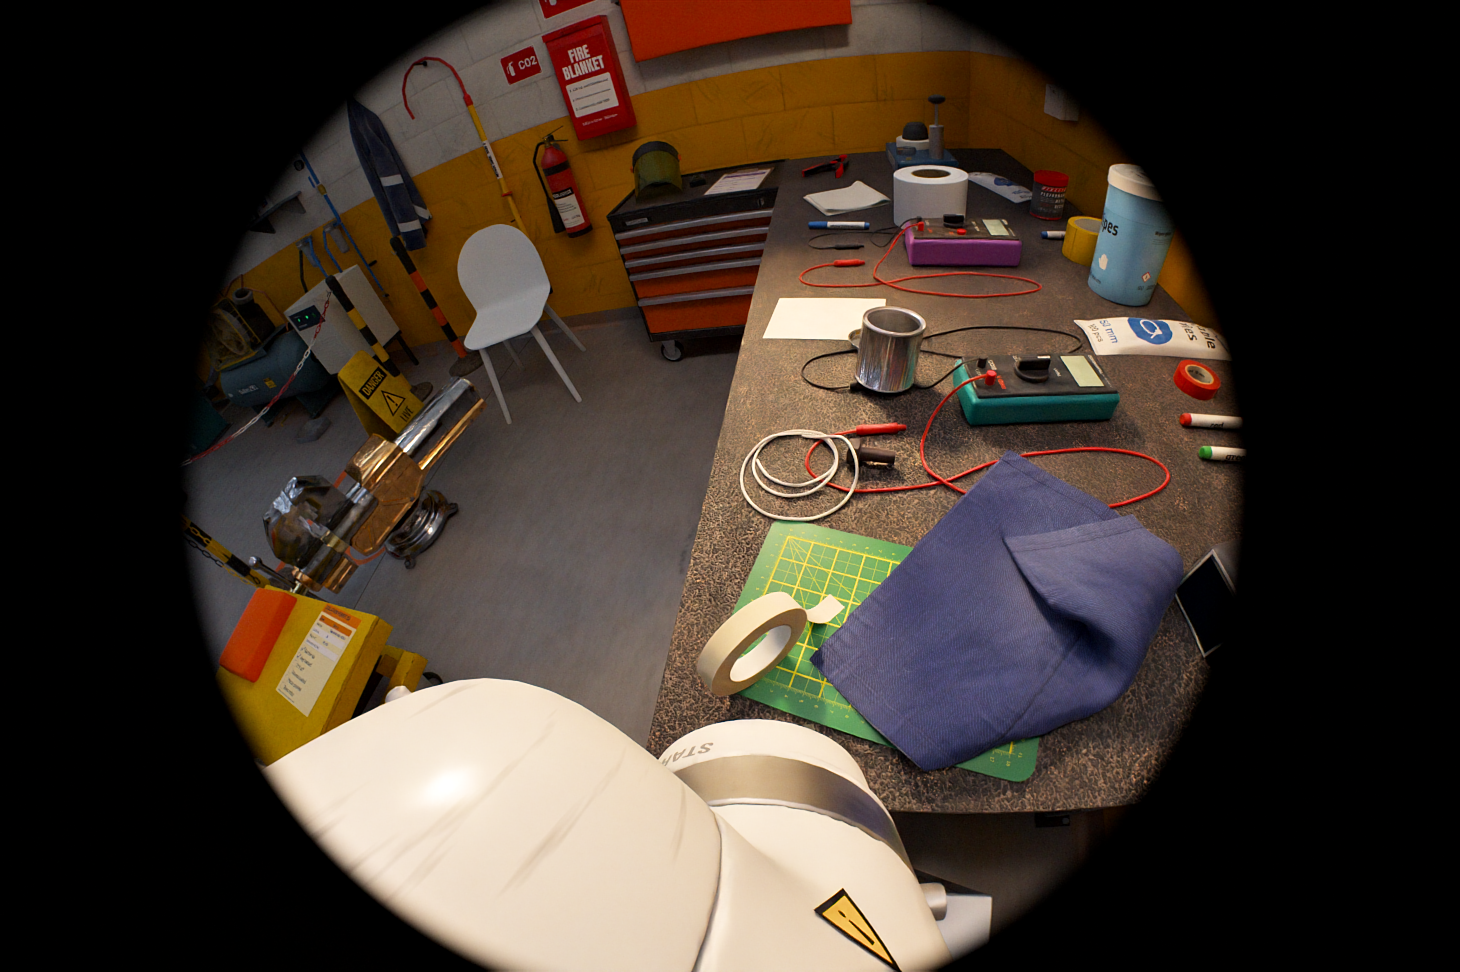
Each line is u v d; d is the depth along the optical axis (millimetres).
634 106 1796
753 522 478
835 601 399
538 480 1974
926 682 329
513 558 1712
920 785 291
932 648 347
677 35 1466
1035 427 476
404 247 2279
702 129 1845
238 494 2709
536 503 1882
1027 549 379
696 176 1815
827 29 1428
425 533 1823
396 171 2050
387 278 2718
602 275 2534
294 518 1386
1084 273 665
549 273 2568
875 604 385
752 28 1410
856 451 478
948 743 288
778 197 1155
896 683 337
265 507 2460
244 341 2484
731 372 2182
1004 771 278
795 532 455
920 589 383
